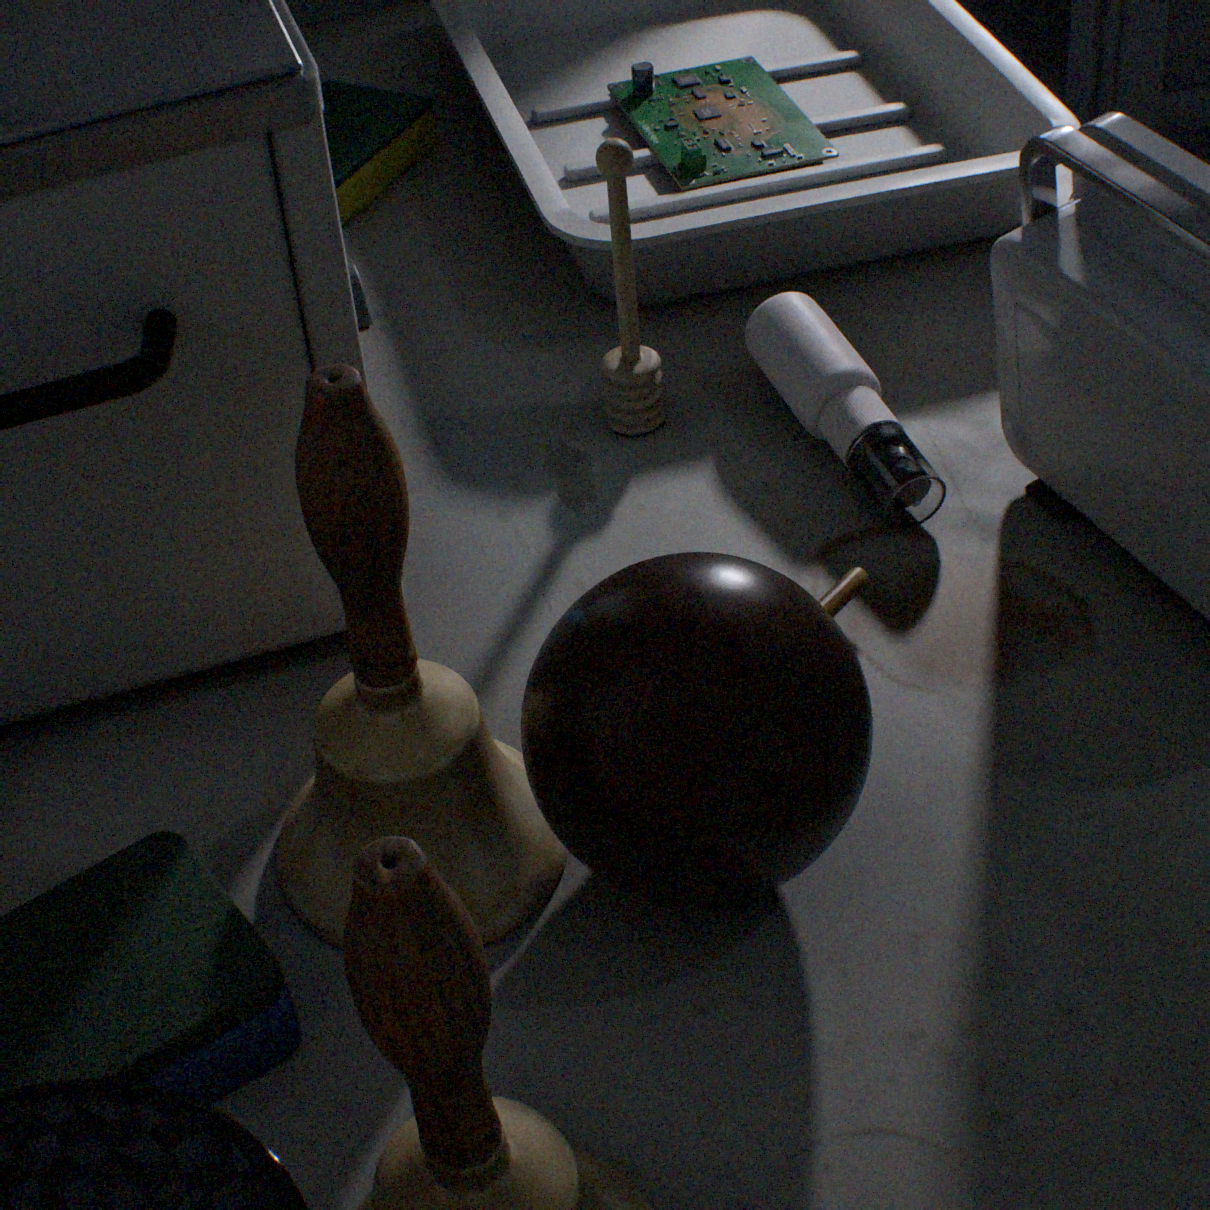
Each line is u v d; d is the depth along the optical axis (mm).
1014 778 538
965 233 736
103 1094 340
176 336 502
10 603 537
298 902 515
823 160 785
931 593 597
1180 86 2541
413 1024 334
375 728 487
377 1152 460
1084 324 551
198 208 480
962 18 800
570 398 686
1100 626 581
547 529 633
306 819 520
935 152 787
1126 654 571
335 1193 452
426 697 492
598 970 498
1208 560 553
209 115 464
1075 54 2574
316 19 941
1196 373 513
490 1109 373
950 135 803
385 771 484
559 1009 490
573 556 622
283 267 500
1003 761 543
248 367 516
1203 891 502
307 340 520
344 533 443
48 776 563
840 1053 473
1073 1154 445
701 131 807
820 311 664
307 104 472
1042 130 735
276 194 487
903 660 576
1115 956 489
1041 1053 468
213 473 533
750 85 836
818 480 643
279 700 581
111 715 581
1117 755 541
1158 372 528
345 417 429
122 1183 326
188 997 459
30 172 457
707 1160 453
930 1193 441
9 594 535
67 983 464
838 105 832
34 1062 446
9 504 516
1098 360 555
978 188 718
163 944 472
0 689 555
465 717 495
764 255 715
